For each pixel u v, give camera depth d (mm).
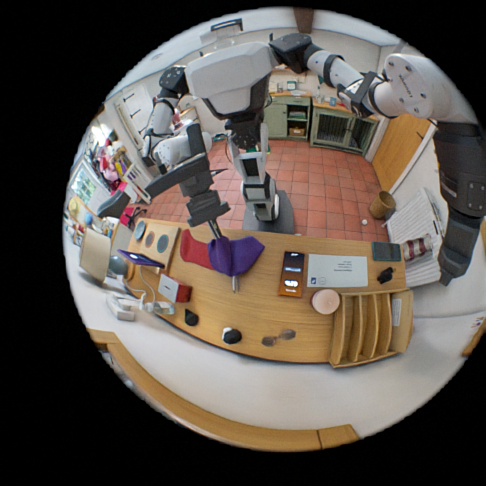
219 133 2326
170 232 498
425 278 607
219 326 366
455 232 69
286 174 1733
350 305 387
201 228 525
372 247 474
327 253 475
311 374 253
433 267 553
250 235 502
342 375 226
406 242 799
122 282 382
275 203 1129
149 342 161
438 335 207
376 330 285
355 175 1743
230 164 1877
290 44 122
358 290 414
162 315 354
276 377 233
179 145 205
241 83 230
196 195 284
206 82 193
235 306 401
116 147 689
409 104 51
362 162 1890
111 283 279
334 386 177
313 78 1245
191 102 1500
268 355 327
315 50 131
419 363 125
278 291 414
